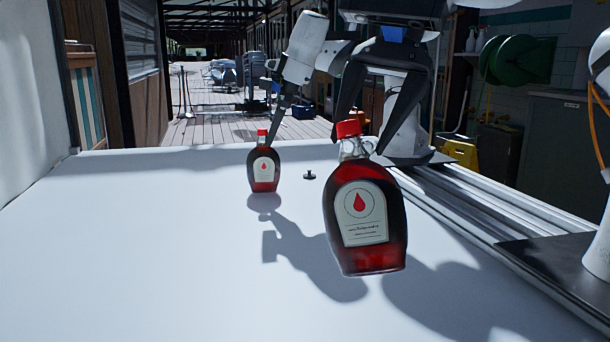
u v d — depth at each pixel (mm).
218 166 1412
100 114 2443
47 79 1420
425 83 483
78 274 725
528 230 824
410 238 864
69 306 634
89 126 2204
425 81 483
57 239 861
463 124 4183
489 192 1094
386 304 638
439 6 434
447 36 4407
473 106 4053
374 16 472
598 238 643
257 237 869
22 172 1160
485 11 3796
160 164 1439
